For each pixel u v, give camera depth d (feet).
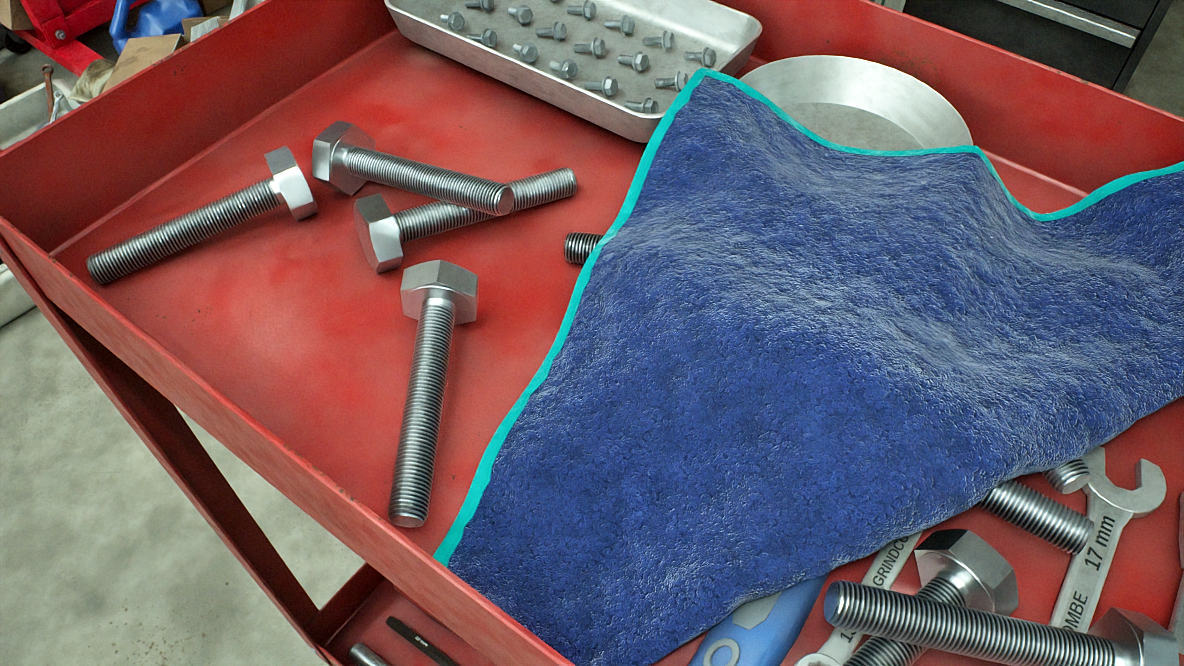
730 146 1.557
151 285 1.547
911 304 1.309
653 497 1.200
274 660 3.679
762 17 1.908
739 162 1.532
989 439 1.114
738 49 1.781
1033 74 1.613
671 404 1.239
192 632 3.752
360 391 1.399
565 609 1.154
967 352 1.249
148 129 1.647
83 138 1.542
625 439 1.240
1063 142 1.663
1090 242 1.490
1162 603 1.167
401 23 1.915
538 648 0.909
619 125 1.704
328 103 1.890
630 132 1.699
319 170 1.627
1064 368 1.228
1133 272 1.366
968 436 1.113
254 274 1.564
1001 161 1.767
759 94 1.686
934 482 1.093
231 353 1.448
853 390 1.144
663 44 1.901
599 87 1.807
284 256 1.592
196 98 1.705
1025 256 1.424
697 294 1.303
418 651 3.326
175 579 3.908
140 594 3.859
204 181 1.727
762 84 1.757
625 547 1.184
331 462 1.315
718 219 1.457
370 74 1.959
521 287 1.543
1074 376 1.214
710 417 1.210
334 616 3.300
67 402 4.531
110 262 1.517
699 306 1.286
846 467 1.108
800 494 1.110
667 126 1.608
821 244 1.395
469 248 1.604
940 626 1.011
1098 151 1.630
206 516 2.291
